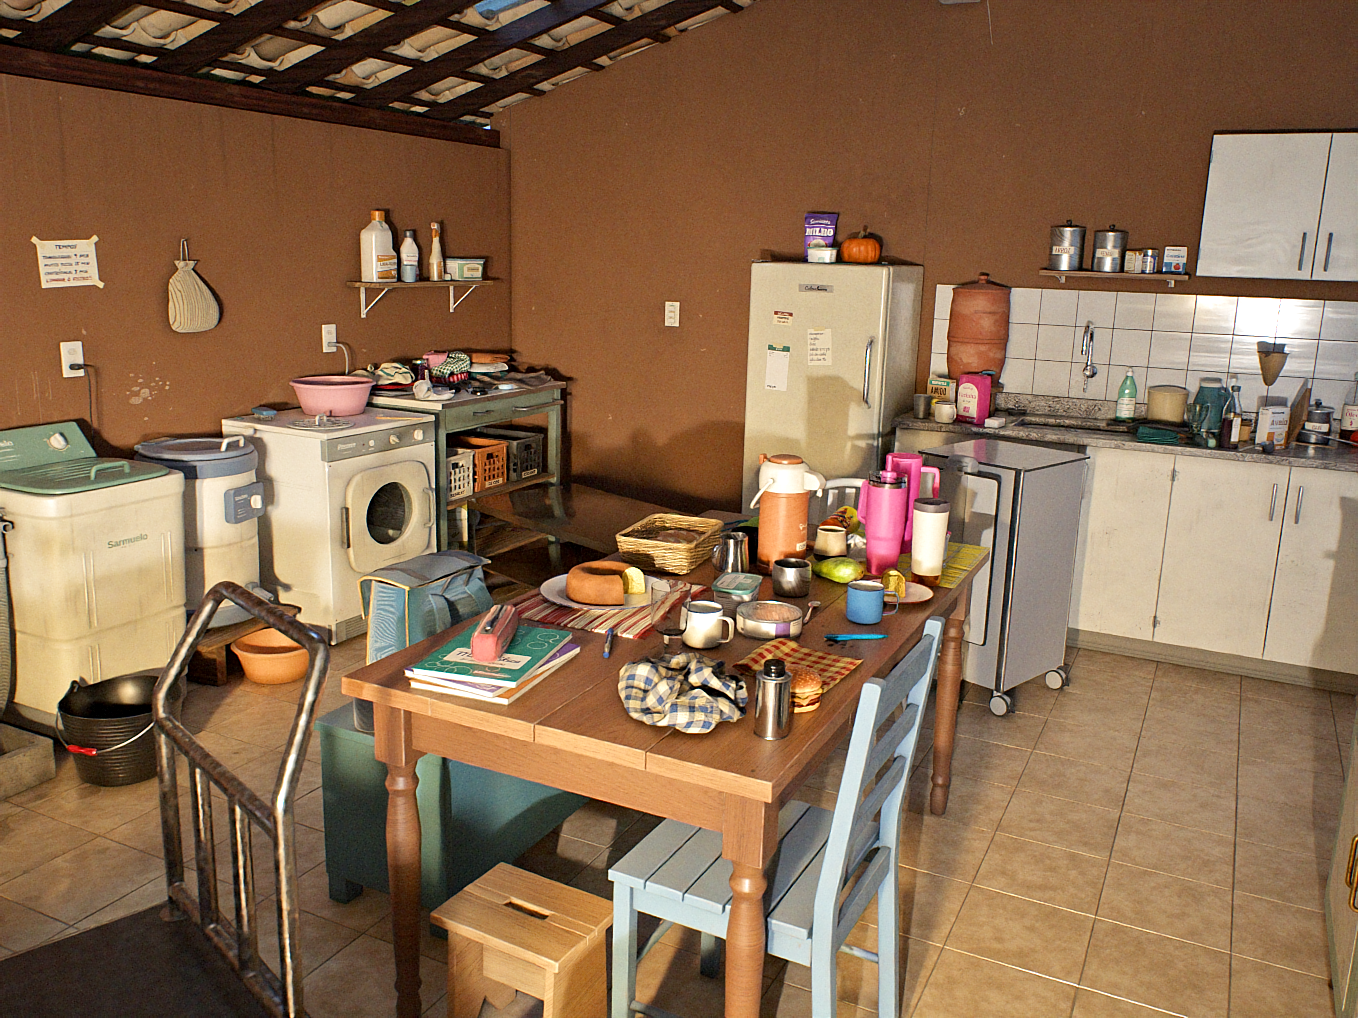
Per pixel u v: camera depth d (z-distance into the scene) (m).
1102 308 4.789
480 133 5.799
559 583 2.612
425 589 2.558
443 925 2.149
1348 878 1.994
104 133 3.868
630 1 4.894
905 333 4.895
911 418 4.727
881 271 4.555
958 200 4.977
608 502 4.990
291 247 4.679
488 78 5.352
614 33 5.056
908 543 3.015
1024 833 3.125
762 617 2.349
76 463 3.618
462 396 4.992
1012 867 2.950
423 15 4.254
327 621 4.336
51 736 3.475
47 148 3.695
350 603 4.391
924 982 2.475
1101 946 2.623
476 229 5.767
